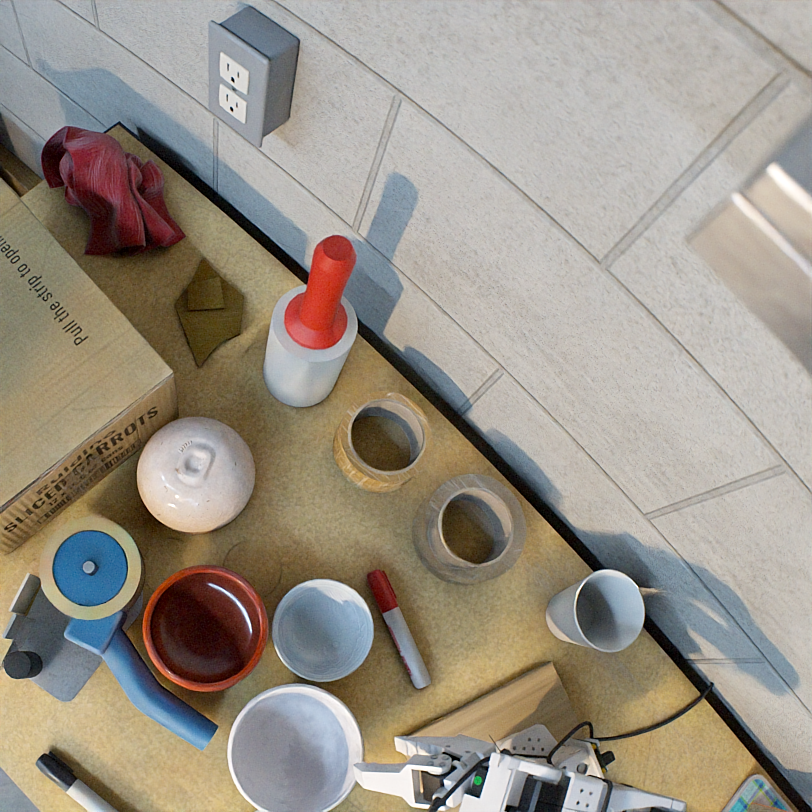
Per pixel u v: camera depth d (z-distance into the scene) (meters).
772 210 0.129
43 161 0.812
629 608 0.684
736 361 0.431
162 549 0.764
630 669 0.743
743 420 0.462
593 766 0.640
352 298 0.809
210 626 0.739
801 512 0.468
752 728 0.735
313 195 0.707
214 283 0.796
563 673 0.743
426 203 0.582
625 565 0.745
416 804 0.589
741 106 0.306
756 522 0.520
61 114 1.031
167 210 0.830
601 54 0.347
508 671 0.743
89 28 0.760
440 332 0.719
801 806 0.750
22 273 0.683
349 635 0.734
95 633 0.699
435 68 0.454
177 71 0.706
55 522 0.768
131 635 0.748
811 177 0.122
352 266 0.548
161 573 0.760
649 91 0.341
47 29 0.836
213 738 0.731
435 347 0.748
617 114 0.370
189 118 0.768
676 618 0.727
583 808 0.509
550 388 0.637
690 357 0.466
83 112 0.967
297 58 0.554
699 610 0.678
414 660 0.727
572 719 0.721
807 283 0.134
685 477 0.562
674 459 0.559
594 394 0.590
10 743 0.728
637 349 0.507
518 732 0.719
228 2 0.555
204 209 0.833
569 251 0.492
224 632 0.737
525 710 0.723
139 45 0.716
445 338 0.720
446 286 0.651
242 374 0.797
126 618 0.741
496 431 0.773
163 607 0.733
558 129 0.414
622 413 0.576
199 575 0.731
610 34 0.333
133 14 0.673
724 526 0.559
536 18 0.361
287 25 0.528
